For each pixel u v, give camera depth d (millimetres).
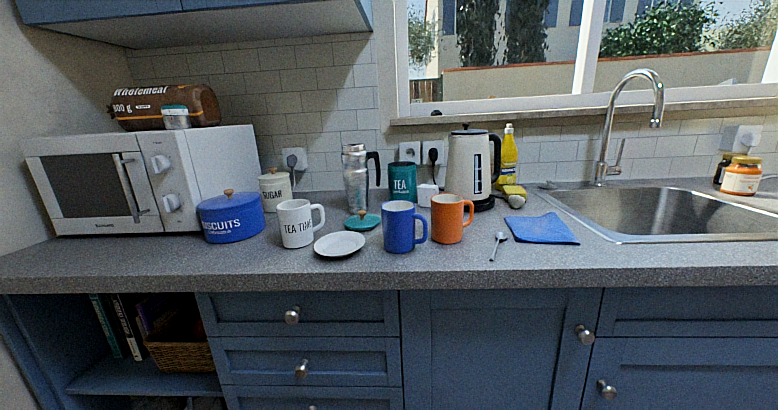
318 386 690
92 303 818
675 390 639
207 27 851
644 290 562
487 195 830
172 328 880
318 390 692
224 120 1103
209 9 721
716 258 520
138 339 859
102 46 975
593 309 581
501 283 532
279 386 696
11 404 733
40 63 809
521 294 581
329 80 1037
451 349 642
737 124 1000
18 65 763
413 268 544
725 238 582
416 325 619
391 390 678
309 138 1104
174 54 1043
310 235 671
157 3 714
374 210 883
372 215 795
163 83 1076
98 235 805
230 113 1094
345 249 625
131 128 849
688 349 596
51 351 768
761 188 885
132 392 778
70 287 594
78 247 730
